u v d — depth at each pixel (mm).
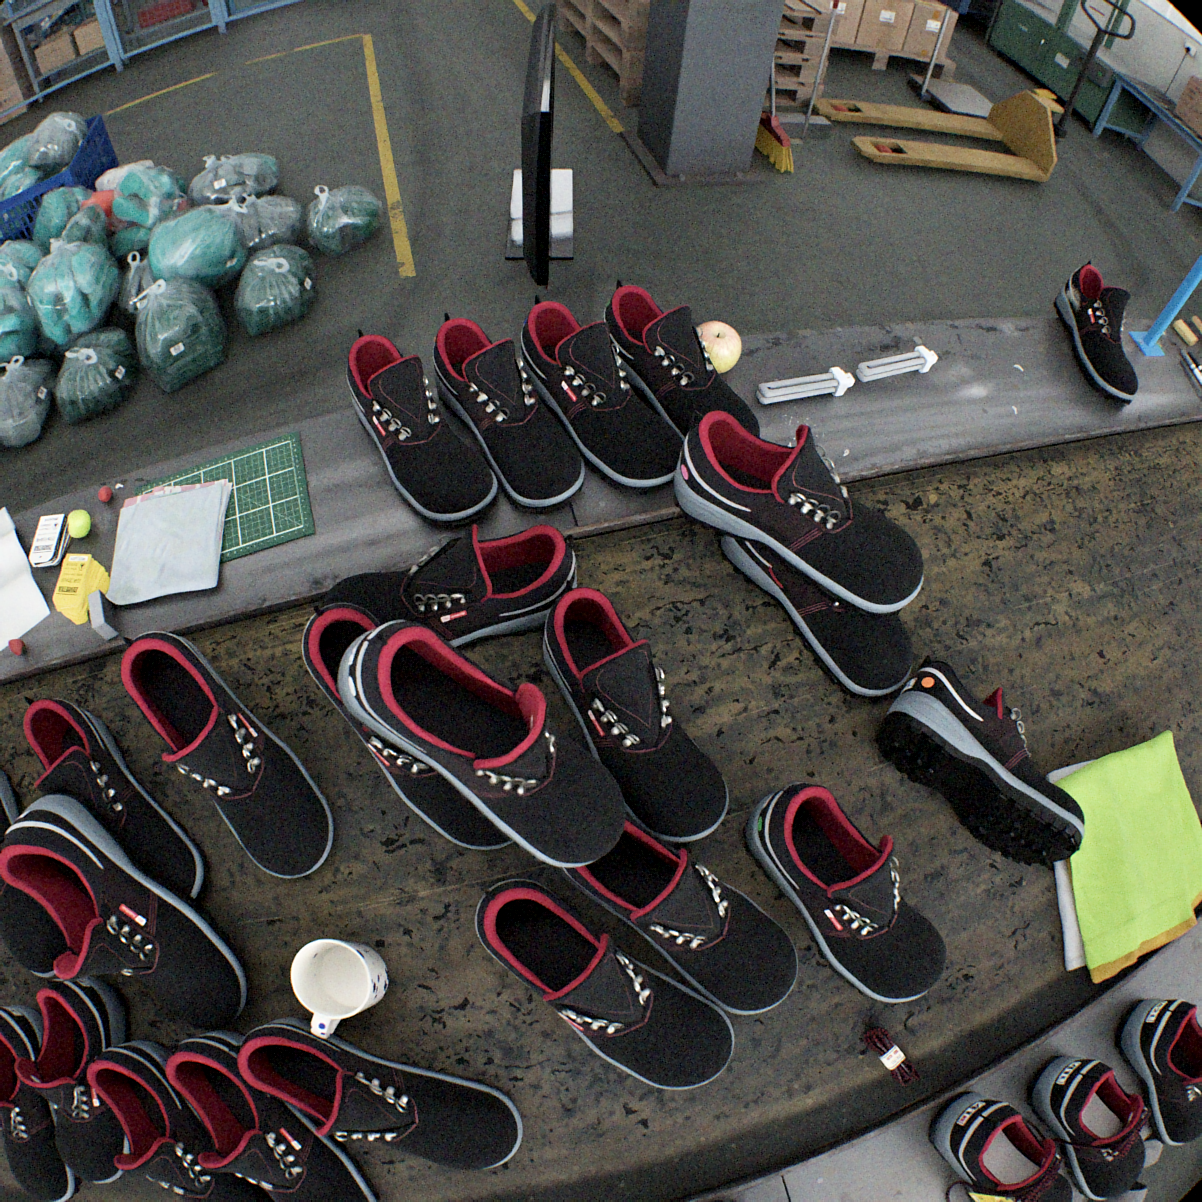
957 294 2335
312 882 754
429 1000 708
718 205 2445
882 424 1059
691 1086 642
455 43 3123
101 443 1902
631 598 917
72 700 820
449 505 897
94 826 619
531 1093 668
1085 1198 794
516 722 655
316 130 2673
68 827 578
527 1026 701
